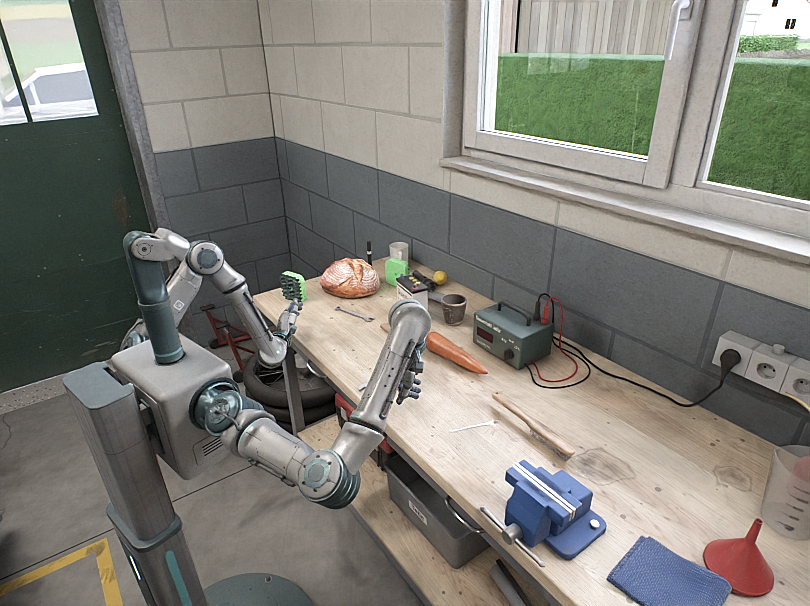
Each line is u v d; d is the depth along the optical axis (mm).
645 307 1411
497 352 1561
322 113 2579
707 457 1193
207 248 1358
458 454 1226
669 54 1183
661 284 1353
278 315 1859
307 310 1888
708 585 891
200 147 2922
